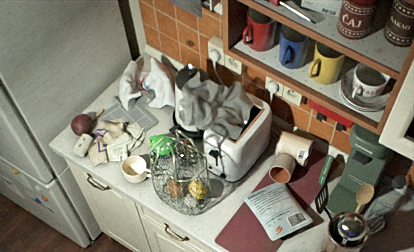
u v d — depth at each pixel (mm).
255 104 1799
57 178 2163
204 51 1943
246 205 1839
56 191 2179
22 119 1819
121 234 2409
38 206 2489
